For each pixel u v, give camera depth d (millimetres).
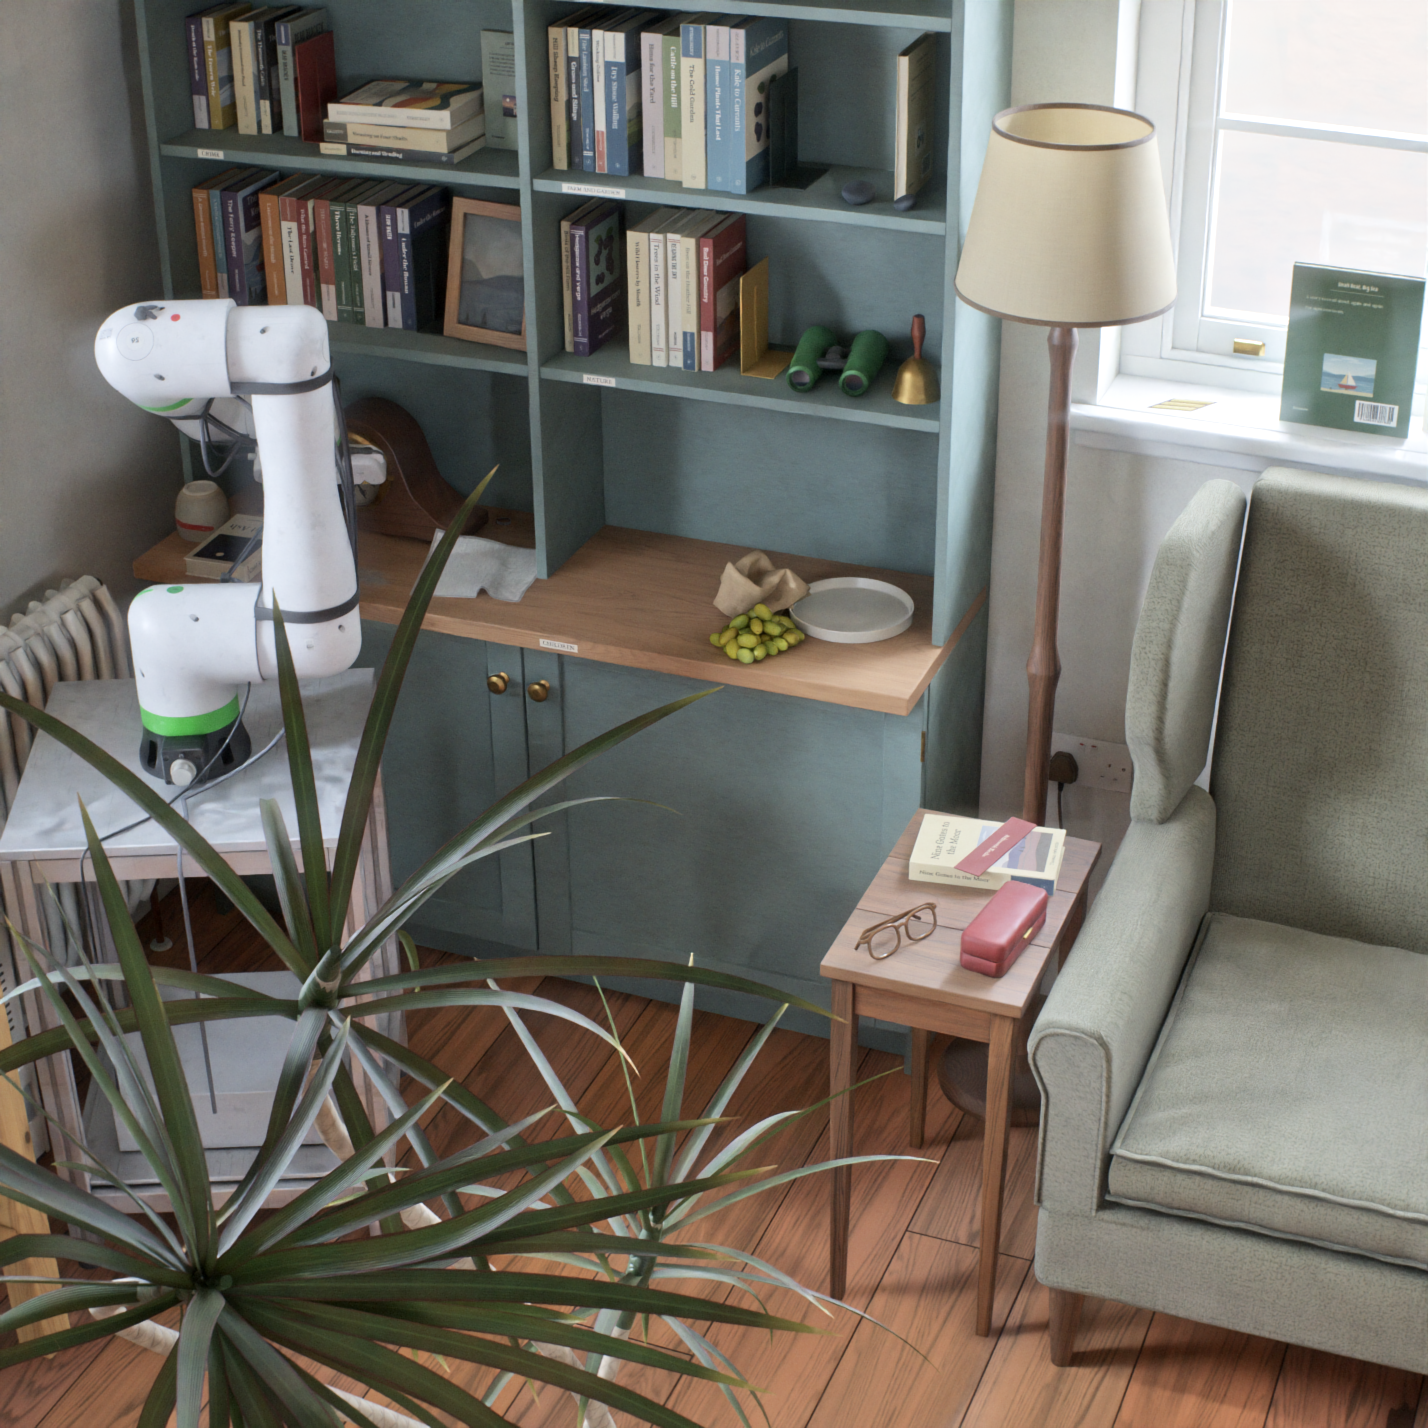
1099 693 3805
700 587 3767
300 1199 1293
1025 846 3336
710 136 3390
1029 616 3790
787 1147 3742
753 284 3566
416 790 4000
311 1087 1457
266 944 4243
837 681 3493
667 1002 4081
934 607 3558
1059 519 3395
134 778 1619
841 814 3700
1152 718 3272
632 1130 1362
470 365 3675
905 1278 3476
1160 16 3420
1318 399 3487
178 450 4203
